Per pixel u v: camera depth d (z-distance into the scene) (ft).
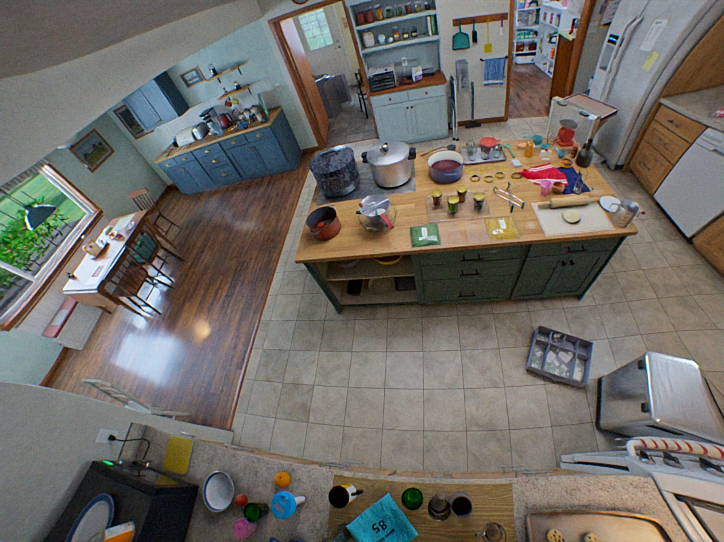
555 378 5.679
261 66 11.568
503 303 7.272
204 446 4.064
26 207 7.678
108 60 4.185
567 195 5.231
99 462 3.337
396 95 11.080
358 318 8.218
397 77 11.572
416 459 5.602
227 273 10.973
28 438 2.912
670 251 6.471
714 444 2.749
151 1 2.740
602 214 4.704
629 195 8.055
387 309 8.148
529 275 5.969
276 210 12.685
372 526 2.894
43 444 3.027
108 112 13.406
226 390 7.822
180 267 12.150
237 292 10.174
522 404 5.658
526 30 14.860
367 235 6.024
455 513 2.664
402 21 9.617
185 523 3.214
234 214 13.512
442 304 7.378
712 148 5.398
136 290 9.670
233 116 13.728
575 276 5.825
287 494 2.907
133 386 8.718
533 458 4.911
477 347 6.776
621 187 8.353
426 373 6.745
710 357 4.812
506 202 5.561
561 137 6.062
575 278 5.889
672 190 6.530
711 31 5.337
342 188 6.818
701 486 2.286
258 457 3.795
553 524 2.382
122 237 10.395
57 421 3.196
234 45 10.758
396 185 6.644
